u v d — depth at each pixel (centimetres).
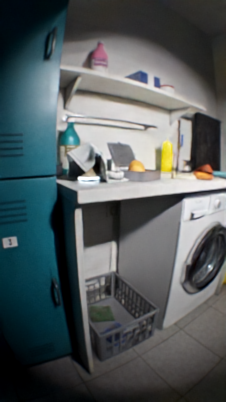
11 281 55.4
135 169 65.9
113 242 132.4
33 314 61.7
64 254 66.2
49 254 61.5
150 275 104.2
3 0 31.4
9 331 57.0
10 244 53.5
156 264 99.1
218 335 90.4
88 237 120.7
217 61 154.9
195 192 85.4
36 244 58.4
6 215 51.3
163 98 108.7
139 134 125.6
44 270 61.5
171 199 86.3
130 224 116.1
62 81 82.6
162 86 110.9
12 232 53.3
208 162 161.0
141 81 93.9
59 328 69.3
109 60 101.5
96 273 130.0
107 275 125.1
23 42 41.1
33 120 50.1
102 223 124.3
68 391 59.0
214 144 162.6
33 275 59.5
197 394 55.0
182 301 101.4
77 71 72.1
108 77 80.3
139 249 110.8
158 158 139.2
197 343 87.3
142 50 111.7
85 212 116.0
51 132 53.9
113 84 89.4
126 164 76.2
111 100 109.1
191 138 156.1
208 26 130.6
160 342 91.4
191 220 86.2
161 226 93.6
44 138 53.2
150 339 94.1
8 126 46.5
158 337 95.3
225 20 112.6
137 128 123.7
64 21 45.0
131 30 103.0
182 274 90.7
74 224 52.3
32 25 40.3
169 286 91.6
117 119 114.3
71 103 96.7
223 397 49.5
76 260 55.0
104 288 137.0
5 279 54.1
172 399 54.8
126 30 101.2
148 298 107.4
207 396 52.6
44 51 45.5
